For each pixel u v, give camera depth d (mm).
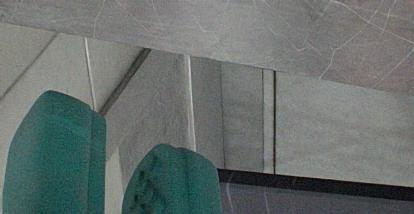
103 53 754
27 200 136
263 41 339
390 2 309
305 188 398
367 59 327
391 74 327
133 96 813
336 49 329
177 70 1291
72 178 139
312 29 328
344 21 321
